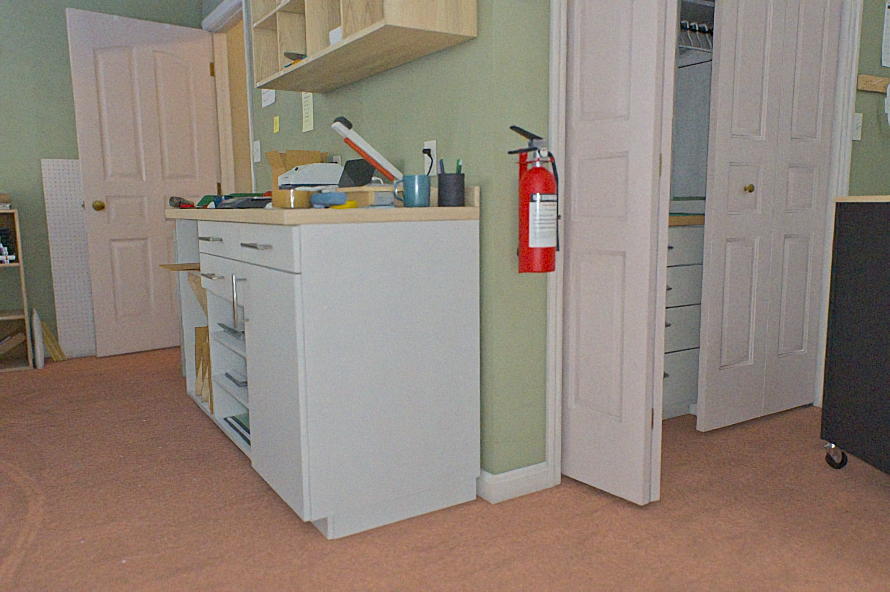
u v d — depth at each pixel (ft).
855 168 9.886
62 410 10.465
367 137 8.816
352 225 6.061
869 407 7.123
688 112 10.058
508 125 6.644
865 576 5.628
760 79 8.727
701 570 5.724
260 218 6.268
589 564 5.829
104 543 6.315
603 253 6.881
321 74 8.444
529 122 6.772
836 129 9.631
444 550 6.087
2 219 13.490
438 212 6.494
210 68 14.987
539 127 6.844
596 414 7.140
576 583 5.543
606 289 6.886
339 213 5.970
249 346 7.160
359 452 6.351
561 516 6.717
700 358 8.861
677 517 6.676
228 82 15.247
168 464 8.209
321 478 6.178
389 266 6.299
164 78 14.281
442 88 7.241
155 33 14.080
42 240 13.971
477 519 6.672
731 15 8.292
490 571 5.734
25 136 13.630
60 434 9.361
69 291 14.066
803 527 6.460
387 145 8.378
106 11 14.120
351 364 6.207
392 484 6.578
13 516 6.905
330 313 6.045
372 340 6.292
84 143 13.428
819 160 9.579
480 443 7.189
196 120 14.778
